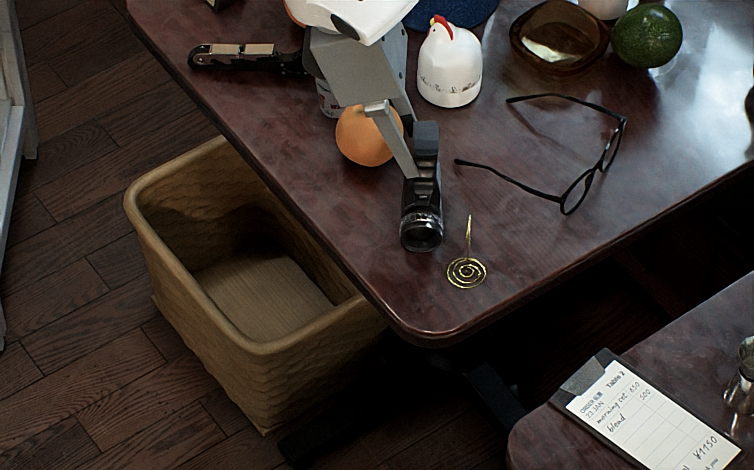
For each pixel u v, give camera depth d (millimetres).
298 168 1973
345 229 1923
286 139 1998
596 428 1772
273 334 2617
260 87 2045
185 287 2396
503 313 1885
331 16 1611
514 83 2056
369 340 2497
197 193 2577
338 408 2493
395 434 2528
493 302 1868
